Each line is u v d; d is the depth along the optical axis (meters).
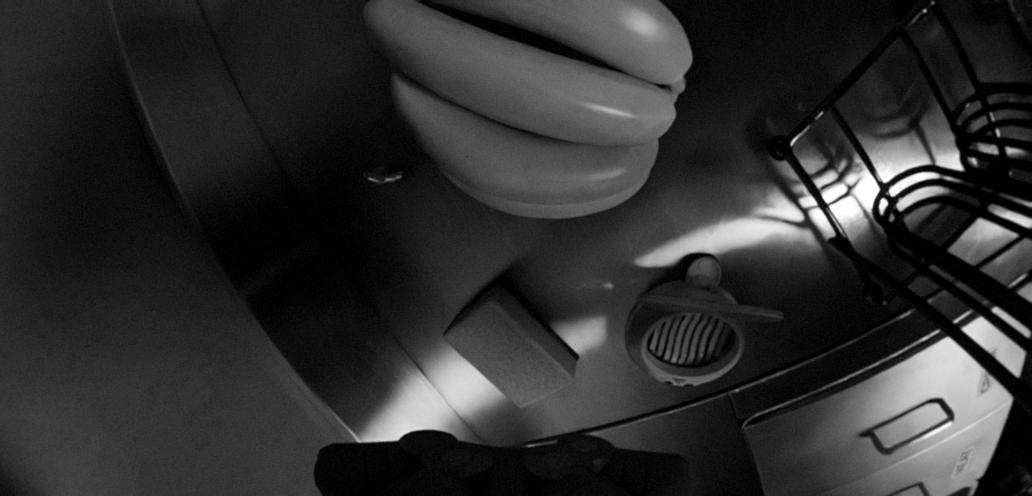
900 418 0.198
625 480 0.085
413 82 0.156
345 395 0.241
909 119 0.134
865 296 0.175
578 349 0.262
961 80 0.109
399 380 0.293
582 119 0.121
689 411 0.260
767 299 0.207
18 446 0.058
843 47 0.135
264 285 0.222
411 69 0.132
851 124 0.150
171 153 0.183
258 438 0.183
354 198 0.263
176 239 0.184
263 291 0.219
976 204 0.130
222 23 0.229
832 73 0.143
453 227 0.249
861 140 0.151
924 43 0.112
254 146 0.253
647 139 0.135
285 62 0.230
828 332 0.201
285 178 0.274
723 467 0.277
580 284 0.240
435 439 0.098
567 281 0.242
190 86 0.207
